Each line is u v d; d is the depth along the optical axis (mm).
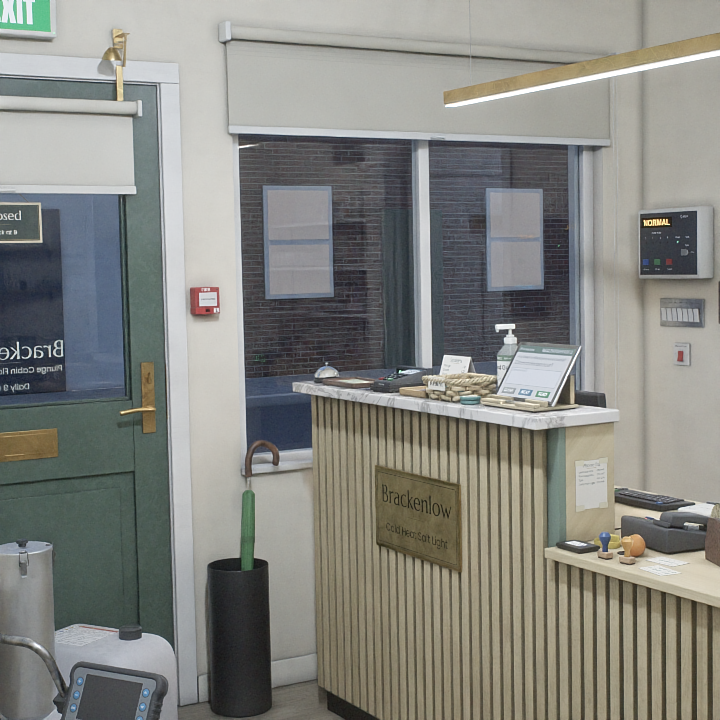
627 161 5286
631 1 5255
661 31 5197
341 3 4593
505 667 3429
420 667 3784
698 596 2773
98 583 4260
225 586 4260
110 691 3291
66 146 4117
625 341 5329
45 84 4085
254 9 4427
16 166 4041
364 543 4033
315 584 4659
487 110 4907
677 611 2879
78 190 4130
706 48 3155
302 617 4639
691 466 5185
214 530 4450
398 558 3855
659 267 5168
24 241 4090
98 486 4250
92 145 4159
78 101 4093
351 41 4557
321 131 4550
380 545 3927
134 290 4266
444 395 3570
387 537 3889
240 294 4515
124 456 4277
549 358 3385
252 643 4281
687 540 3126
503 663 3436
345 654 4160
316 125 4548
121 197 4244
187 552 4389
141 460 4307
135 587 4332
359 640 4096
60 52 4101
